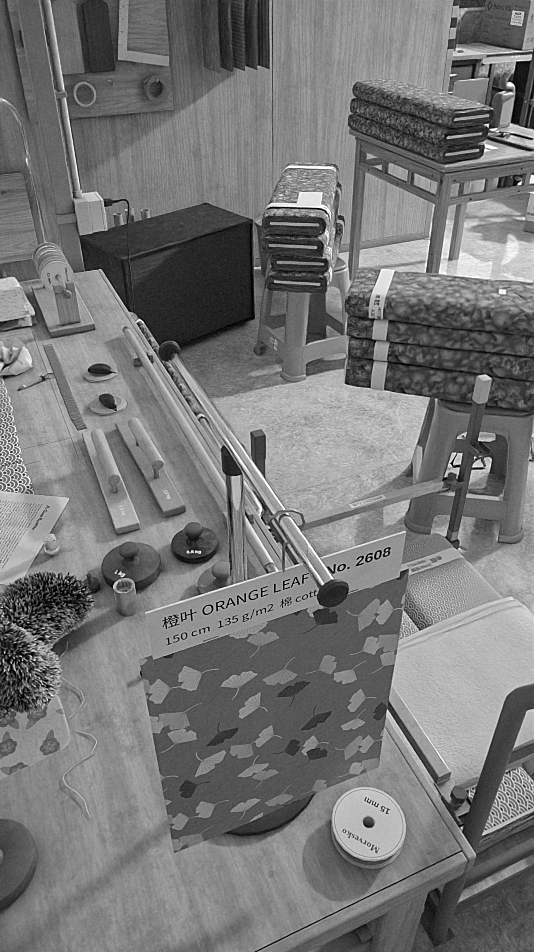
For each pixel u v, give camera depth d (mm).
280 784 709
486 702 1520
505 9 6100
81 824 789
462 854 761
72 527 1180
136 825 788
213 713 594
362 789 799
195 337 3385
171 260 3092
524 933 1413
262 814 727
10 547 1141
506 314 1936
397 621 627
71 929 706
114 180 3606
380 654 646
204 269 3237
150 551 1102
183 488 1261
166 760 606
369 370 2131
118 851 766
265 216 2599
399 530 2358
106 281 2003
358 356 2131
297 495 2506
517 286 2056
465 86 3402
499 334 1994
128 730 881
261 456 1569
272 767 683
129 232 3156
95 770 839
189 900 727
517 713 860
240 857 760
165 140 3597
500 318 1942
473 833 1042
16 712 902
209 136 3671
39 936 701
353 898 727
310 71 3691
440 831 781
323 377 3162
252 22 3280
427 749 1136
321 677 630
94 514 1206
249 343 3424
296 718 650
